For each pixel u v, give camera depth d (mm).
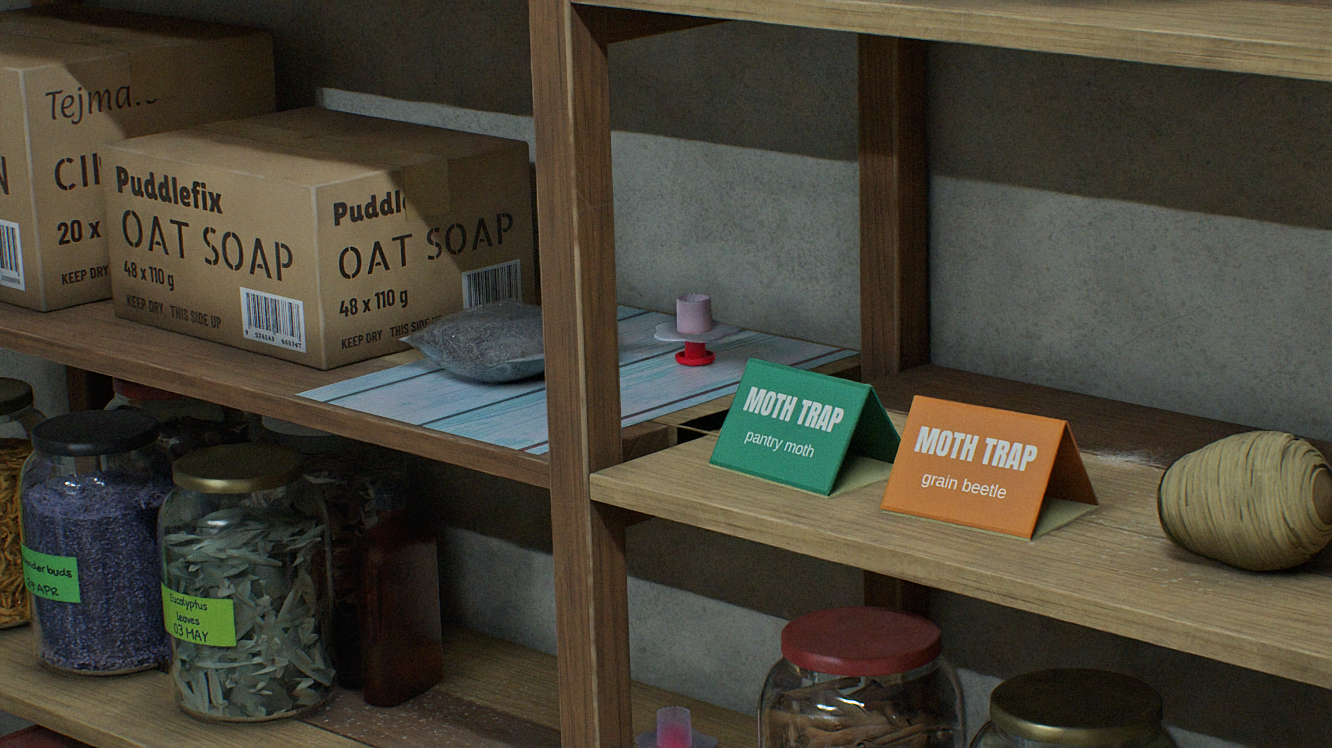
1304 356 2203
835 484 2121
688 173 2587
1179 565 1936
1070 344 2348
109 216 2639
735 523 2079
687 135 2576
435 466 2916
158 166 2568
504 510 2861
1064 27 1787
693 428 2277
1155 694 2074
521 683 2782
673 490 2124
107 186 2630
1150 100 2241
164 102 2741
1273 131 2174
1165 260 2267
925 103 2381
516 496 2844
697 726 2666
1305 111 2152
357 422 2338
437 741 2648
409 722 2694
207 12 2987
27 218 2673
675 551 2713
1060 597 1896
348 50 2854
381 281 2492
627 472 2170
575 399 2157
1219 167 2214
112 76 2695
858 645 2187
